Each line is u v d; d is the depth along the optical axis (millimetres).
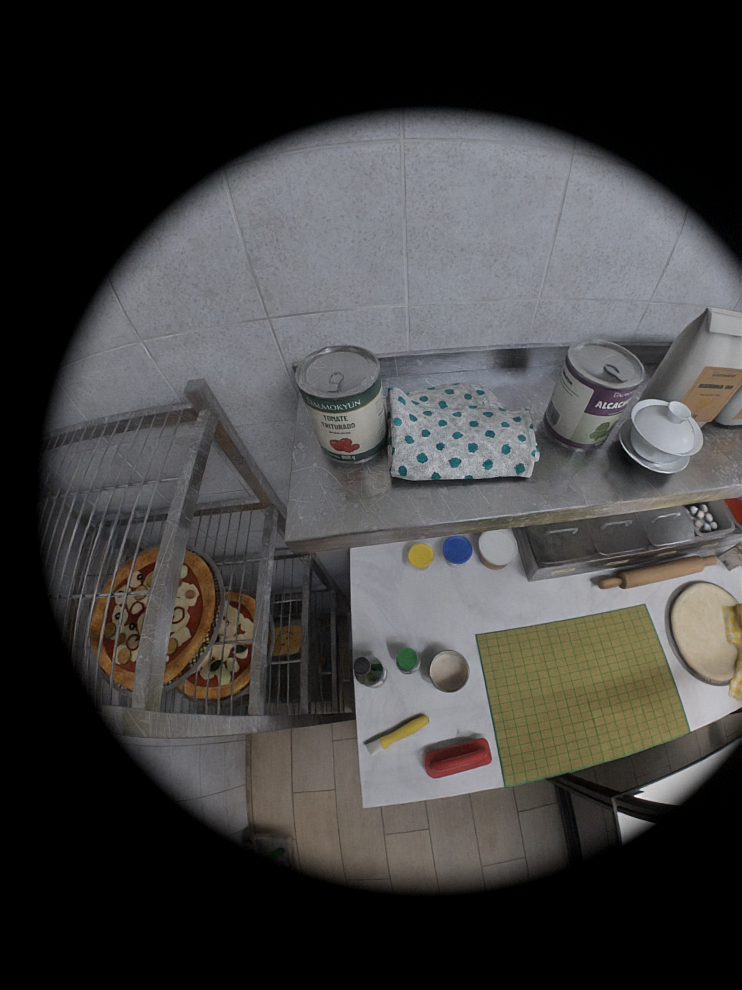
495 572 1039
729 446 503
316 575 1292
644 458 462
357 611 972
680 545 969
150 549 715
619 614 968
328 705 1585
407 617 965
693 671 875
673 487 458
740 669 852
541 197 377
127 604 639
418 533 438
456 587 1012
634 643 923
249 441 663
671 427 420
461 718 830
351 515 429
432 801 1377
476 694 861
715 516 1064
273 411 610
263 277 416
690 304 523
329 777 1419
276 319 468
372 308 480
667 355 459
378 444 468
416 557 1000
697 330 402
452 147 322
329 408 386
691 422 449
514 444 450
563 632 943
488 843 1280
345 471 465
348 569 1285
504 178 356
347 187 346
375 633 940
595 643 926
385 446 489
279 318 468
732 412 498
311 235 384
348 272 431
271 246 386
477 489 452
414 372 570
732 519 1013
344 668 1678
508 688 867
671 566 991
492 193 370
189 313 434
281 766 1432
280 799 1356
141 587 656
